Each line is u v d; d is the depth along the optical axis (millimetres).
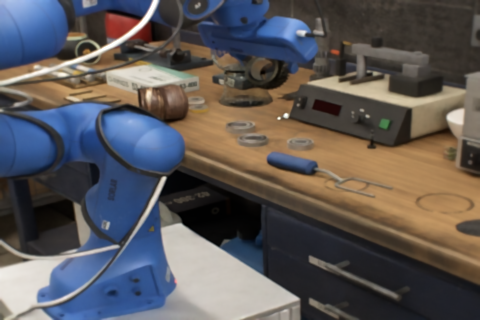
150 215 1283
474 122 1419
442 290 1265
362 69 1811
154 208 1287
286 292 1347
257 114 1898
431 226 1273
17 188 2570
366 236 1307
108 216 1260
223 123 1837
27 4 995
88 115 1224
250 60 1353
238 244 2097
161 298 1323
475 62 1902
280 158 1528
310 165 1488
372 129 1666
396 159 1573
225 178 1564
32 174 1149
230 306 1309
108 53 2616
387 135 1637
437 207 1344
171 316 1284
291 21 1242
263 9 1225
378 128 1655
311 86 1808
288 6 2326
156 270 1304
